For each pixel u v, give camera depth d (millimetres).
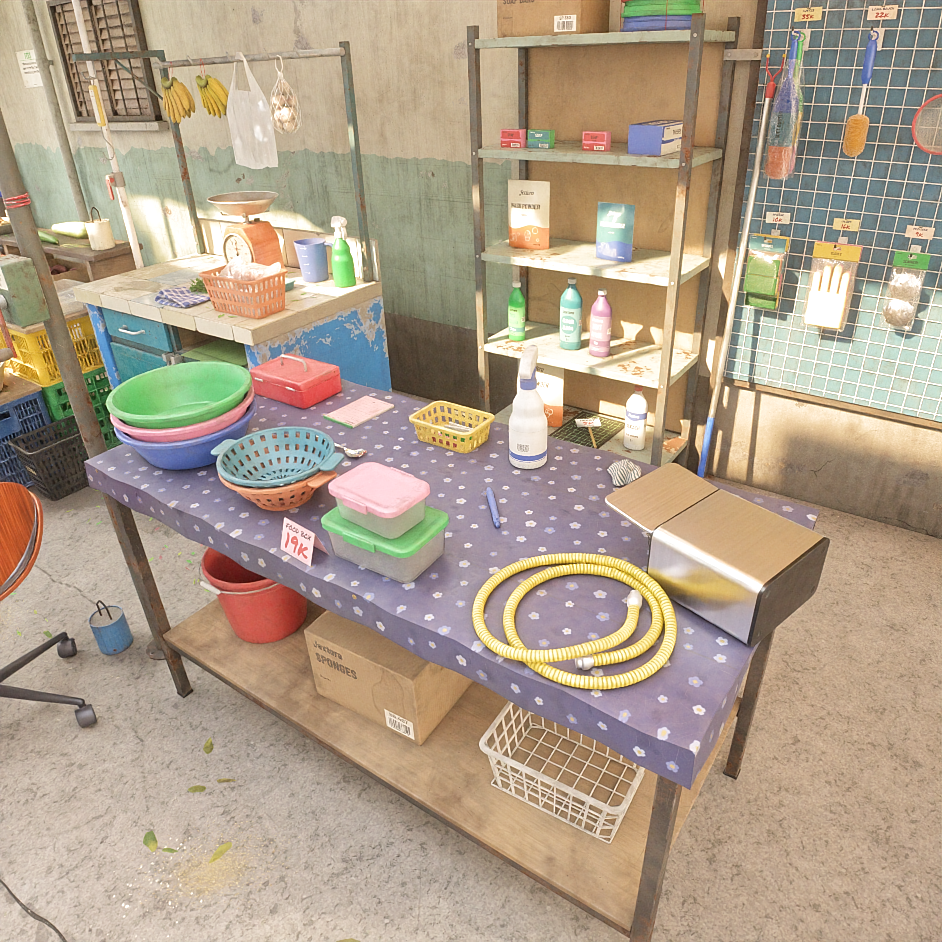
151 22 3611
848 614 2181
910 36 1894
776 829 1585
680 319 2679
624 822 1364
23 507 1646
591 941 1396
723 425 2788
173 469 1549
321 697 1663
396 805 1678
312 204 3524
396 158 3117
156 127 3843
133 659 2120
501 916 1446
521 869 1319
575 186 2685
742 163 2297
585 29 2184
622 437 2890
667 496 1189
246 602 1727
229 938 1420
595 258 2529
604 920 1233
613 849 1317
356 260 2678
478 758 1504
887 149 2044
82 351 3322
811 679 1963
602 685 973
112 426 3281
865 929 1385
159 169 4096
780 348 2485
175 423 1465
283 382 1799
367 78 3019
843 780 1684
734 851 1545
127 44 3759
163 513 1471
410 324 3502
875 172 2088
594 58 2435
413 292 3400
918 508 2490
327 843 1599
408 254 3316
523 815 1385
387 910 1464
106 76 3977
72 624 2262
